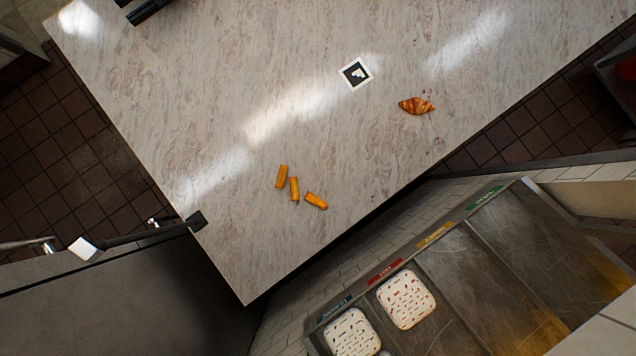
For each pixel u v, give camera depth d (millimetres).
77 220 1690
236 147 989
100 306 599
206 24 1012
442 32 1013
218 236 972
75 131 1719
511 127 1727
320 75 1003
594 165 624
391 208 1508
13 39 1541
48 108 1726
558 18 1017
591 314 661
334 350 684
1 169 1705
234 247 970
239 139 990
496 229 758
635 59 1450
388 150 989
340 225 975
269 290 1522
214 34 1010
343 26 1013
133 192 1700
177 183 981
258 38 1010
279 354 800
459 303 720
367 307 758
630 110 1547
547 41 1012
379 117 996
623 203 549
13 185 1700
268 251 969
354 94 1000
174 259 940
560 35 1014
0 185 1700
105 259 694
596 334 318
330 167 986
